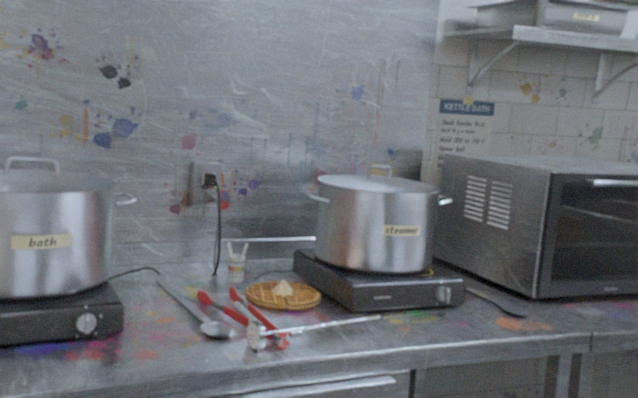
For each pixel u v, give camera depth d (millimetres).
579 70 2333
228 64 1802
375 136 2032
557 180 1664
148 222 1778
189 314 1423
